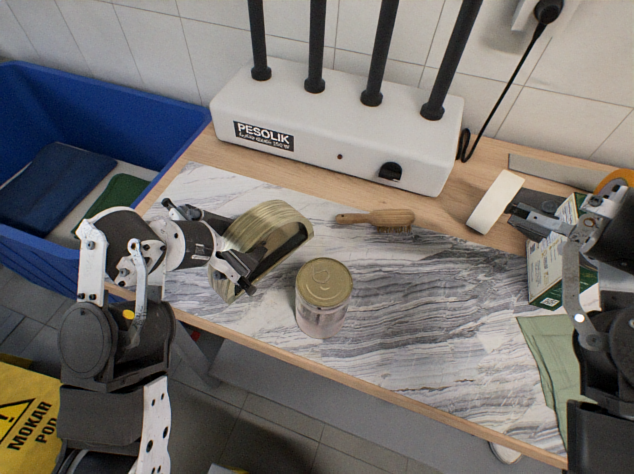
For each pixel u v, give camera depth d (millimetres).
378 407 1052
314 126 632
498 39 643
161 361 338
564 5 536
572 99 676
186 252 361
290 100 677
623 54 596
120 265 300
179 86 1008
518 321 522
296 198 660
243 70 738
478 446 998
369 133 622
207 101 1015
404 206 655
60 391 294
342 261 579
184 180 681
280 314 522
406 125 638
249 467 1140
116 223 310
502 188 541
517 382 472
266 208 504
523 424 442
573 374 473
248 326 510
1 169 1180
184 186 672
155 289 348
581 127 710
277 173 700
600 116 682
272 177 693
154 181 817
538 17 540
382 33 568
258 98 679
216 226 483
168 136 1108
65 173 1163
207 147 741
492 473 960
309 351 490
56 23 988
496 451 964
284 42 793
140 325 283
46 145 1244
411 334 508
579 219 240
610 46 593
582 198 497
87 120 1193
